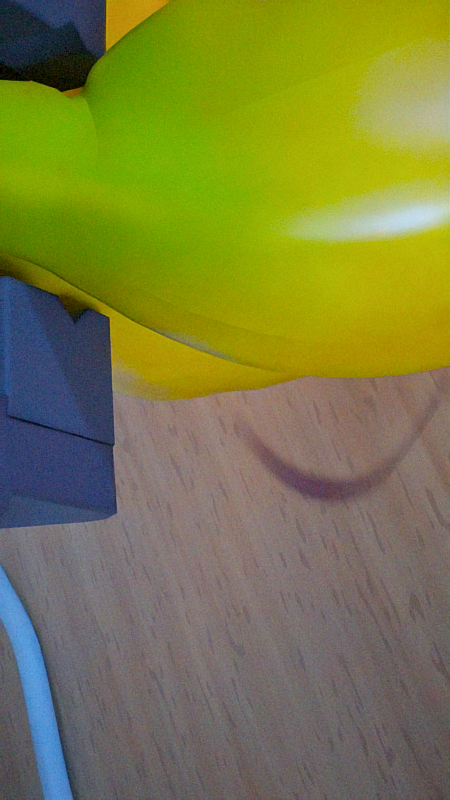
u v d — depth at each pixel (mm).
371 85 106
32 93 112
